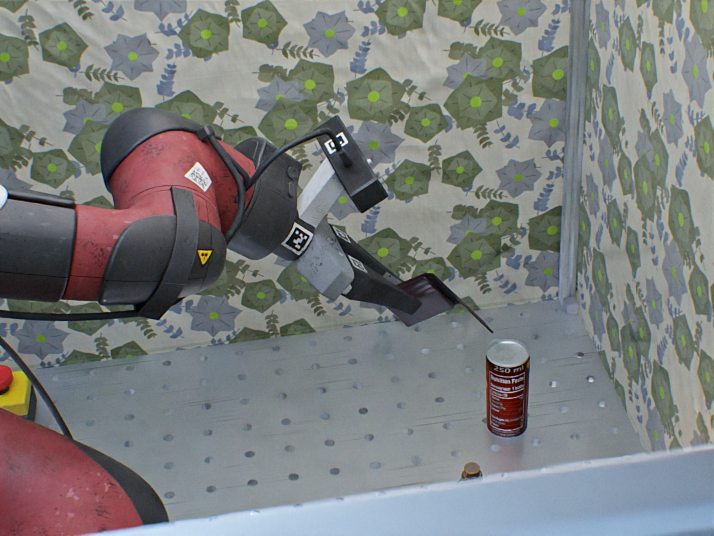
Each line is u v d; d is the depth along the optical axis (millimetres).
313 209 1150
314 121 1554
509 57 1541
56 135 1514
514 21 1514
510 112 1587
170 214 965
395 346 1707
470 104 1572
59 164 1537
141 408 1633
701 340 1264
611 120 1471
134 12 1439
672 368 1367
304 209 1149
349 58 1511
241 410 1617
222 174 1071
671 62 1245
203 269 976
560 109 1595
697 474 87
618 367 1579
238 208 1057
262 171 1076
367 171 1102
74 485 958
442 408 1597
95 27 1442
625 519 84
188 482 1514
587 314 1697
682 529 85
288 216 1122
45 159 1531
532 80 1564
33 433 990
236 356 1710
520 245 1710
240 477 1516
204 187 1014
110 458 1011
